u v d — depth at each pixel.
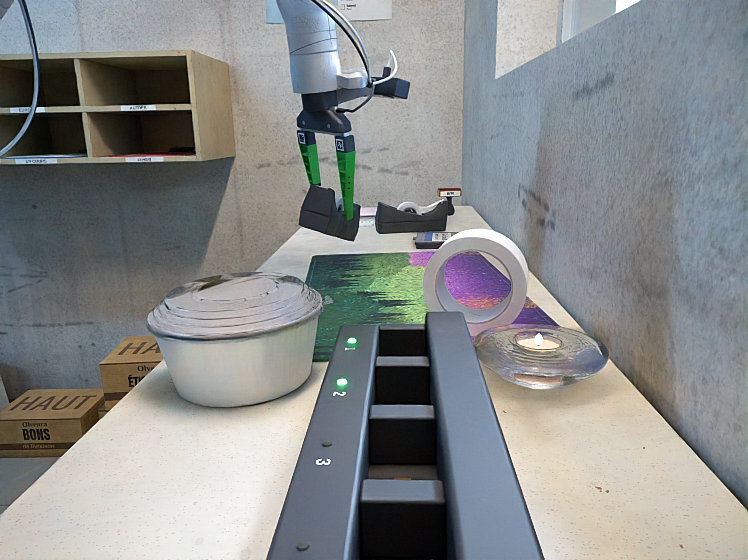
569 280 0.726
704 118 0.401
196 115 1.680
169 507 0.349
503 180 1.196
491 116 1.351
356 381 0.397
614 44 0.568
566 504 0.343
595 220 0.626
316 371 0.540
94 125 1.740
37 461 2.036
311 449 0.314
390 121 2.002
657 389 0.478
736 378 0.365
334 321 0.669
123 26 1.974
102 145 1.785
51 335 2.271
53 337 2.272
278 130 2.030
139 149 2.032
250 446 0.414
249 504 0.349
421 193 2.057
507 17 1.260
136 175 2.097
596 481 0.364
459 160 2.022
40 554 0.313
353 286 0.818
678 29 0.438
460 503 0.247
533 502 0.345
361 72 0.814
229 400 0.469
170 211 2.123
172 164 2.080
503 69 1.286
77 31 1.986
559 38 1.239
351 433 0.329
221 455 0.403
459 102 1.975
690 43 0.420
